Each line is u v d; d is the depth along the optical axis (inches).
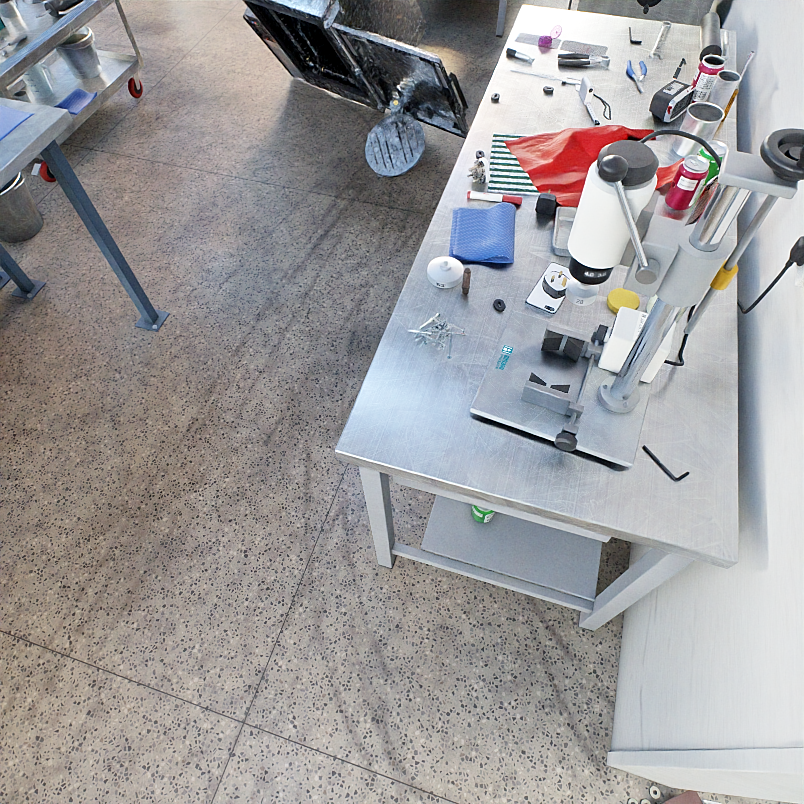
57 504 72.20
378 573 66.84
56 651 62.78
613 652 61.81
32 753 57.60
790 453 36.81
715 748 36.84
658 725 46.74
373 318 88.08
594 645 62.22
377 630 63.42
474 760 56.67
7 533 70.23
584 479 38.93
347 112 118.63
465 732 57.98
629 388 39.05
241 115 118.67
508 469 39.43
